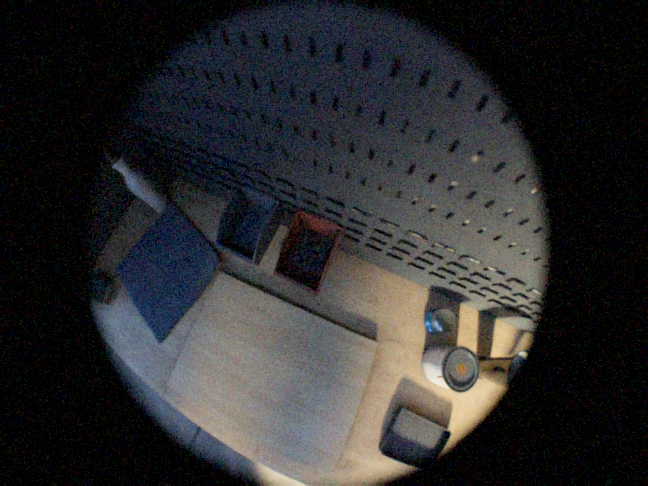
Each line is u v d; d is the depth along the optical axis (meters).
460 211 0.259
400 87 0.169
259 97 0.244
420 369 0.466
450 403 0.434
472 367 0.382
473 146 0.181
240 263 0.563
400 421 0.425
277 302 0.512
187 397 0.434
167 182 0.665
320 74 0.190
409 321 0.505
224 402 0.433
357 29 0.142
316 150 0.285
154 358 0.476
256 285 0.542
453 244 0.325
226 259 0.568
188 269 0.555
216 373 0.455
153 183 0.564
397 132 0.209
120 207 0.608
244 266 0.560
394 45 0.142
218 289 0.524
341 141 0.253
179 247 0.578
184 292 0.531
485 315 0.503
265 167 0.379
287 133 0.280
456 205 0.254
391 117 0.198
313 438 0.408
